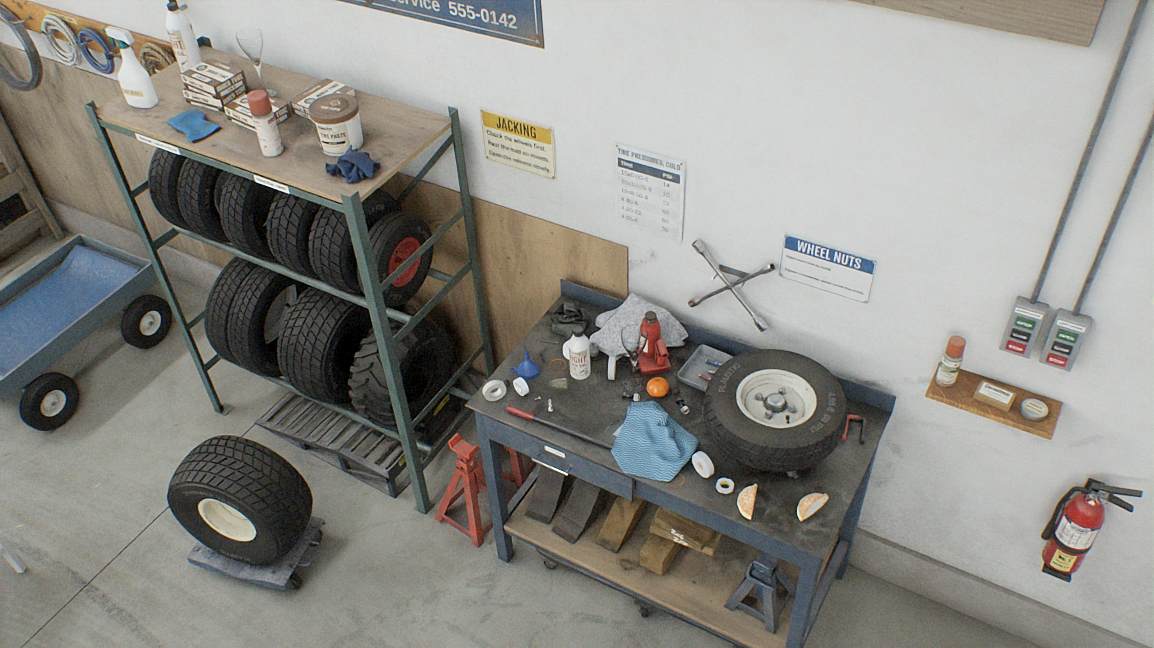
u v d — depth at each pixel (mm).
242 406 4385
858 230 2759
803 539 2730
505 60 3044
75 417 4383
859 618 3502
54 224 5285
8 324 4390
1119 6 2076
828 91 2544
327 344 3736
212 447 3464
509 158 3294
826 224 2802
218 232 3632
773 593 3182
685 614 3296
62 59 4247
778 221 2883
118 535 3909
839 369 3118
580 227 3328
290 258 3425
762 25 2525
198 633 3578
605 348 3276
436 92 3286
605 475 2999
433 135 3146
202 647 3537
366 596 3658
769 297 3083
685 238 3113
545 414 3107
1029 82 2268
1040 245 2503
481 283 3704
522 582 3670
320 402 4024
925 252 2690
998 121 2361
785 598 3256
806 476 2885
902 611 3514
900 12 2322
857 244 2790
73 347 4315
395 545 3815
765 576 3163
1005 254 2569
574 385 3192
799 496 2835
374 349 3669
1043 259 2522
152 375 4553
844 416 2802
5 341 4312
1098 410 2716
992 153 2418
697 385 3133
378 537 3845
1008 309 2666
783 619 3254
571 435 3040
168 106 3355
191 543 3865
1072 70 2203
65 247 4699
